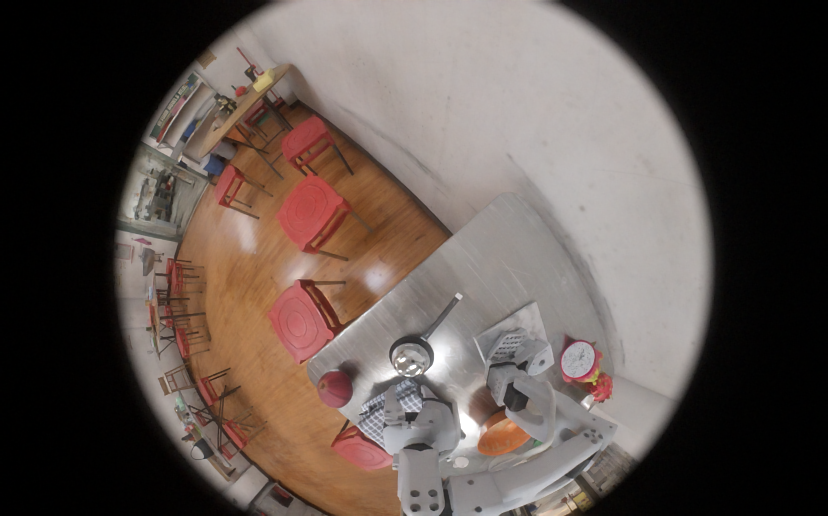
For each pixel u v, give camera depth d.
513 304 0.290
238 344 1.053
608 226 0.173
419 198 0.988
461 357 0.285
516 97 0.161
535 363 0.197
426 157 0.559
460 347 0.287
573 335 0.273
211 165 1.047
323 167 1.155
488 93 0.192
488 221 0.306
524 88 0.137
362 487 0.836
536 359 0.198
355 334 0.297
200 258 1.184
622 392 0.188
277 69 0.455
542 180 0.256
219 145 0.965
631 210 0.115
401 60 0.223
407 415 0.124
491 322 0.289
